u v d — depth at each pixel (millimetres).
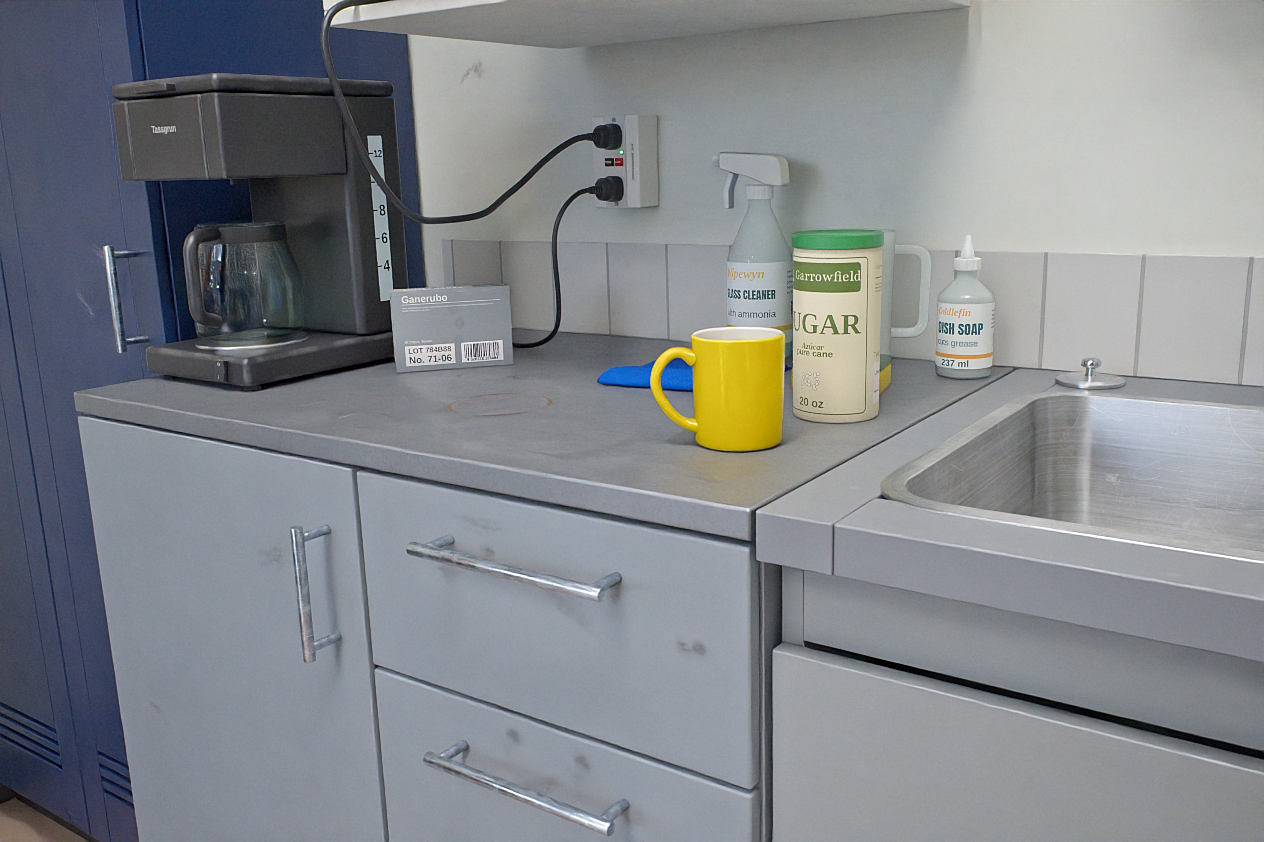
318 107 1292
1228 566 660
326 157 1309
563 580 861
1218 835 671
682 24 1274
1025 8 1202
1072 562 674
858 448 948
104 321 1510
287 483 1099
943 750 766
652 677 880
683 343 1511
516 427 1060
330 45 1594
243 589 1181
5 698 1936
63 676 1792
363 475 1033
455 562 923
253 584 1168
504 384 1268
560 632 928
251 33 1488
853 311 1012
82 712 1779
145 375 1479
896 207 1329
